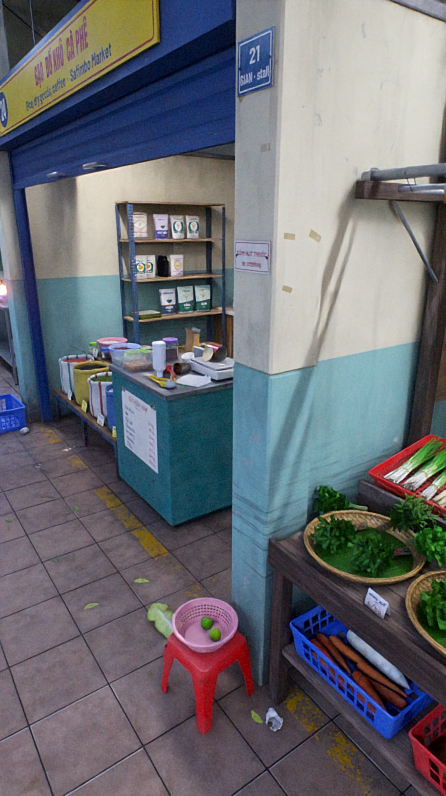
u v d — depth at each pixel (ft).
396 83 5.092
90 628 7.233
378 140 5.162
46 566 8.542
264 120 4.368
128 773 5.321
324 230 4.852
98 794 5.124
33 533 9.454
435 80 5.404
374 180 4.979
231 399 9.461
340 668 5.520
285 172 4.406
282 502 5.586
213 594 7.906
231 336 16.887
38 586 8.069
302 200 4.598
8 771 5.337
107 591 7.965
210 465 9.606
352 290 5.547
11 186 12.760
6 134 10.922
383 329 6.045
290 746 5.602
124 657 6.749
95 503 10.478
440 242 5.938
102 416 11.920
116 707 6.048
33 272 13.525
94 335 15.270
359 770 5.357
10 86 9.898
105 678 6.445
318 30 4.208
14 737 5.691
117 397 10.551
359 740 5.670
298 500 5.738
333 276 5.319
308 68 4.253
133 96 6.927
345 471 6.380
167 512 9.524
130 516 10.018
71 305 14.620
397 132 5.287
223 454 9.721
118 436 10.936
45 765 5.397
